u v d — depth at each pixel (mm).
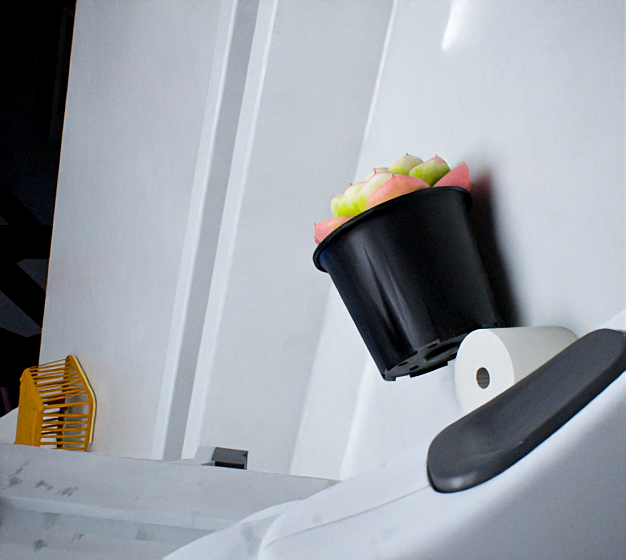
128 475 231
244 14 839
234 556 133
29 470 227
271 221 836
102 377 1438
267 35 780
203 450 288
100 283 1440
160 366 1229
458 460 125
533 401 133
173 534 207
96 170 1450
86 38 1485
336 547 119
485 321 620
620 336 129
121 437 1366
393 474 137
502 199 661
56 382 1492
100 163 1433
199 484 230
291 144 811
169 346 975
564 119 610
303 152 813
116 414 1384
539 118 629
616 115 573
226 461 281
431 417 735
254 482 236
